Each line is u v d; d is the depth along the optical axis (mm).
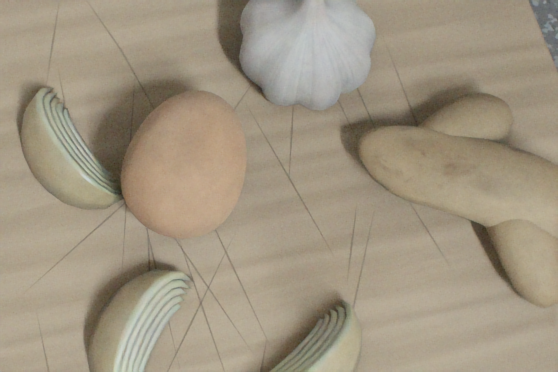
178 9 448
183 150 385
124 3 448
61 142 410
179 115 392
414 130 416
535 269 401
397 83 443
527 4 457
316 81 413
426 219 427
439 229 426
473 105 419
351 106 439
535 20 455
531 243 403
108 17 445
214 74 440
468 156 408
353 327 398
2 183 423
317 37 408
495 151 409
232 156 391
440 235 425
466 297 418
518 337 415
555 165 414
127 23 445
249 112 436
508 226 407
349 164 432
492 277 421
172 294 406
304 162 431
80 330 408
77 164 409
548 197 403
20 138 429
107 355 391
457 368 410
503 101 424
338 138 434
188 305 413
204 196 384
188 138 387
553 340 415
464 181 407
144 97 436
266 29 414
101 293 413
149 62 440
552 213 403
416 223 426
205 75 440
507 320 416
